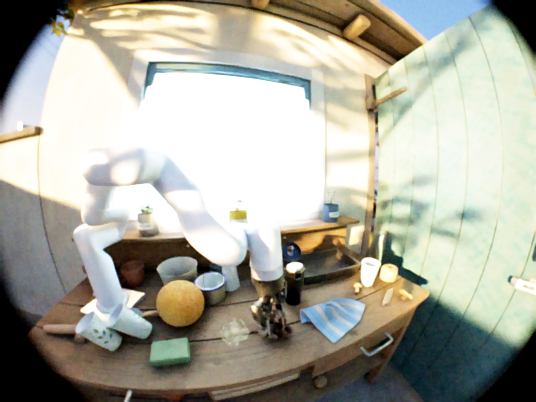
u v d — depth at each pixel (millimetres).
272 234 351
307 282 648
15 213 353
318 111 905
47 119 408
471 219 460
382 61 1068
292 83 863
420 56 581
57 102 418
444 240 578
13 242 339
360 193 1087
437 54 487
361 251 1156
